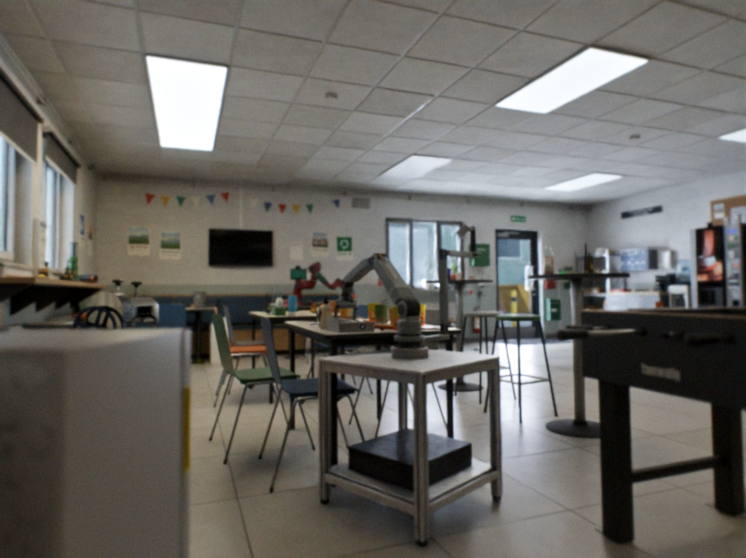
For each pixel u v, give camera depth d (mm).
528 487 2393
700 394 1521
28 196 4115
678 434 3244
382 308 3198
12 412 789
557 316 9766
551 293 9893
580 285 3404
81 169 6066
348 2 3036
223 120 5077
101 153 6229
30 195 4121
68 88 4256
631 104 4731
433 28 3335
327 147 6054
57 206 5529
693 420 3588
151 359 1044
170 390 1126
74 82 4137
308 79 4117
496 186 8396
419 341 2248
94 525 850
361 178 7721
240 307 7715
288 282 8057
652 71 4020
